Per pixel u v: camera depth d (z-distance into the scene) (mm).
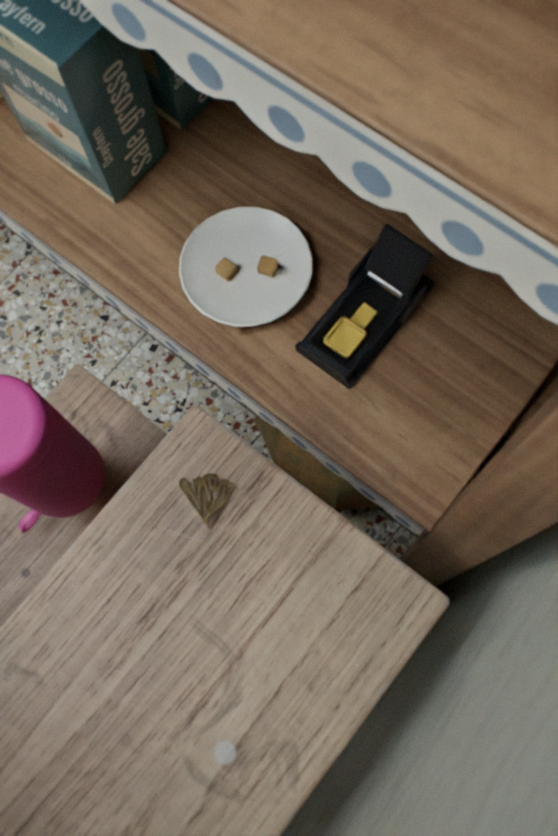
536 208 198
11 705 456
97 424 764
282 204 620
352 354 576
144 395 1035
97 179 604
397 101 209
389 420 566
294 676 453
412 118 207
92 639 464
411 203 224
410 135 206
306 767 439
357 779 514
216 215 606
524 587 450
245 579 470
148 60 584
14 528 739
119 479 748
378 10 217
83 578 475
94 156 566
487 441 558
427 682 528
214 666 457
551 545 464
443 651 559
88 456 646
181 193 627
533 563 476
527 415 585
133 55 529
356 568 469
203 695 453
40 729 452
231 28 218
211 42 225
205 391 1033
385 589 465
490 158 203
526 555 520
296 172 628
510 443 377
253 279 598
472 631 506
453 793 296
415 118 207
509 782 249
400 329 586
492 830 233
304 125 228
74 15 489
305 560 472
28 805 440
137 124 581
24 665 462
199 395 1031
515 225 200
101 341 1059
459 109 207
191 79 250
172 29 233
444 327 584
